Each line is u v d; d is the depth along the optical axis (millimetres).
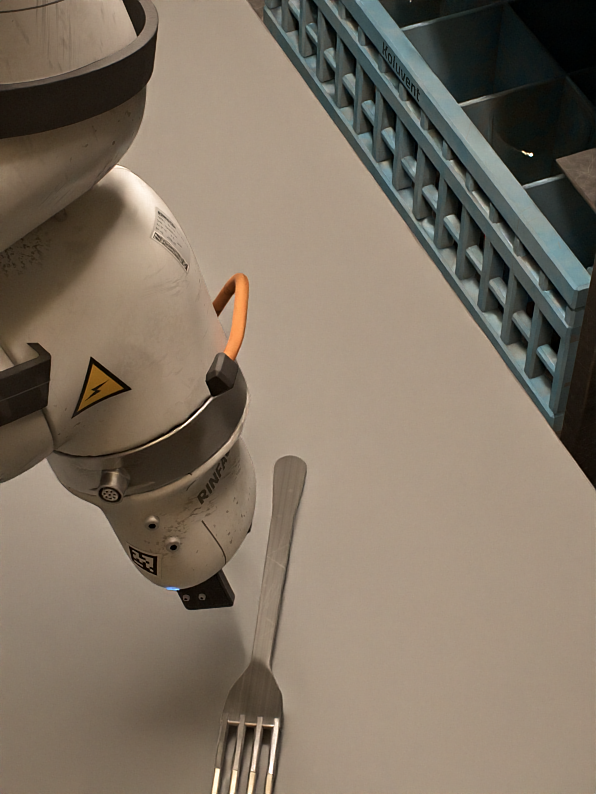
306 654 771
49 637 774
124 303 604
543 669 768
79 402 610
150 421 630
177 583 682
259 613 774
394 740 744
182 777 731
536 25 1422
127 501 652
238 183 961
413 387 870
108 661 767
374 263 924
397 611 786
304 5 1480
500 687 762
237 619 781
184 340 626
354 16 1383
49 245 595
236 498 685
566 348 1218
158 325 615
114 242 599
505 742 745
